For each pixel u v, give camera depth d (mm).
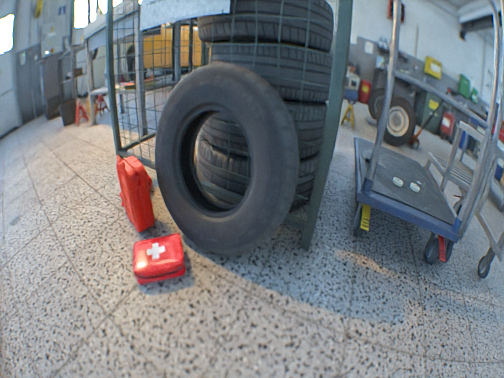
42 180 941
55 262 531
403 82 3969
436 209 603
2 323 259
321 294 570
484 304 394
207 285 581
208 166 855
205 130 834
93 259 586
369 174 626
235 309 528
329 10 575
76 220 717
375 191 668
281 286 593
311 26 557
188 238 721
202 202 743
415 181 779
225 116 714
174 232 737
